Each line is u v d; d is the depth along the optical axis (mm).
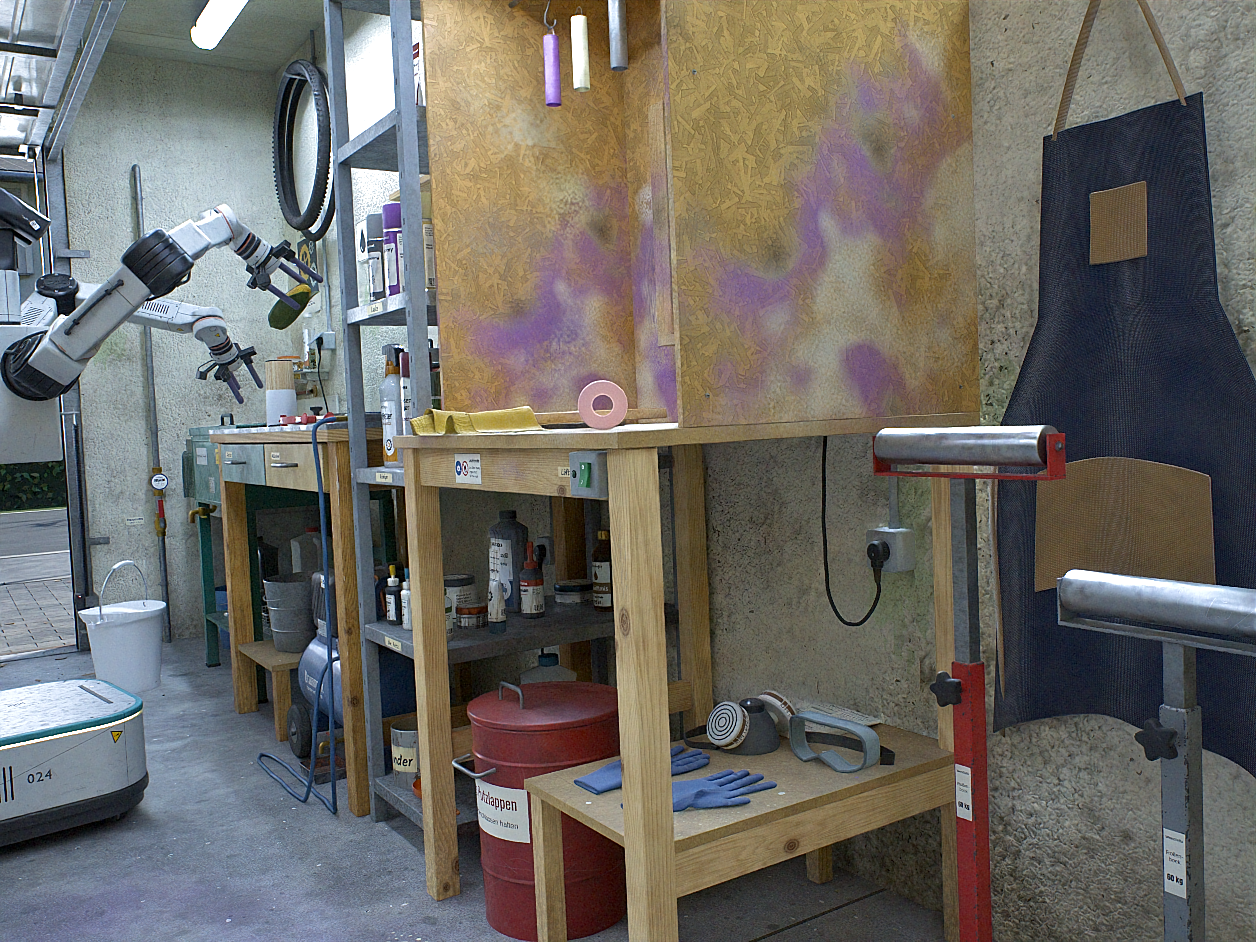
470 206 1999
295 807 2459
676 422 2100
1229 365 1323
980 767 1381
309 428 2416
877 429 1543
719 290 1381
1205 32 1351
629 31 2148
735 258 1395
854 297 1513
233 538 3270
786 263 1443
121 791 2357
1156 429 1392
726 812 1471
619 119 2176
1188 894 1141
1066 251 1502
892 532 1783
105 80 4361
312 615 3118
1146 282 1401
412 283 1973
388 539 3637
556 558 2699
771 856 1470
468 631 2190
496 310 2032
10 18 3059
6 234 2395
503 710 1811
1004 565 1620
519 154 2053
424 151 2197
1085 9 1485
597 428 1482
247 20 4100
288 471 2628
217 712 3326
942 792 1660
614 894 1825
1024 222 1588
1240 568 1328
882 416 1549
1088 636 1515
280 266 2627
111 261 4386
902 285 1566
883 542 1797
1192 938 1144
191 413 4566
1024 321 1599
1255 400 1294
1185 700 1135
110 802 2335
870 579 1896
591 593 2446
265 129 4714
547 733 1745
